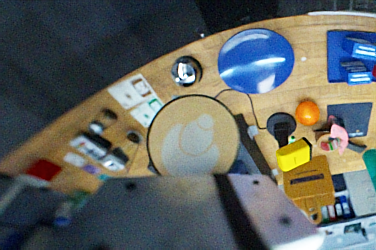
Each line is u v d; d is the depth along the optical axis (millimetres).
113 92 151
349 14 231
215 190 80
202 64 231
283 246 71
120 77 403
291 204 106
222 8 425
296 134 555
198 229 52
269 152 595
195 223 54
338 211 1959
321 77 381
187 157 97
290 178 636
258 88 346
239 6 452
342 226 1872
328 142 635
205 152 108
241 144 404
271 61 297
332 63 346
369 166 711
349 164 806
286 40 252
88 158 211
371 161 706
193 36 480
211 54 221
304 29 248
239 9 467
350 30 269
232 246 56
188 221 52
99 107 151
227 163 125
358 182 2047
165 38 404
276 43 256
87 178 251
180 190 64
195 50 195
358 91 449
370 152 723
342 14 229
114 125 206
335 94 444
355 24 256
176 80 195
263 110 426
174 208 53
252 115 427
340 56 331
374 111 536
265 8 514
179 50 176
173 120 79
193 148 99
